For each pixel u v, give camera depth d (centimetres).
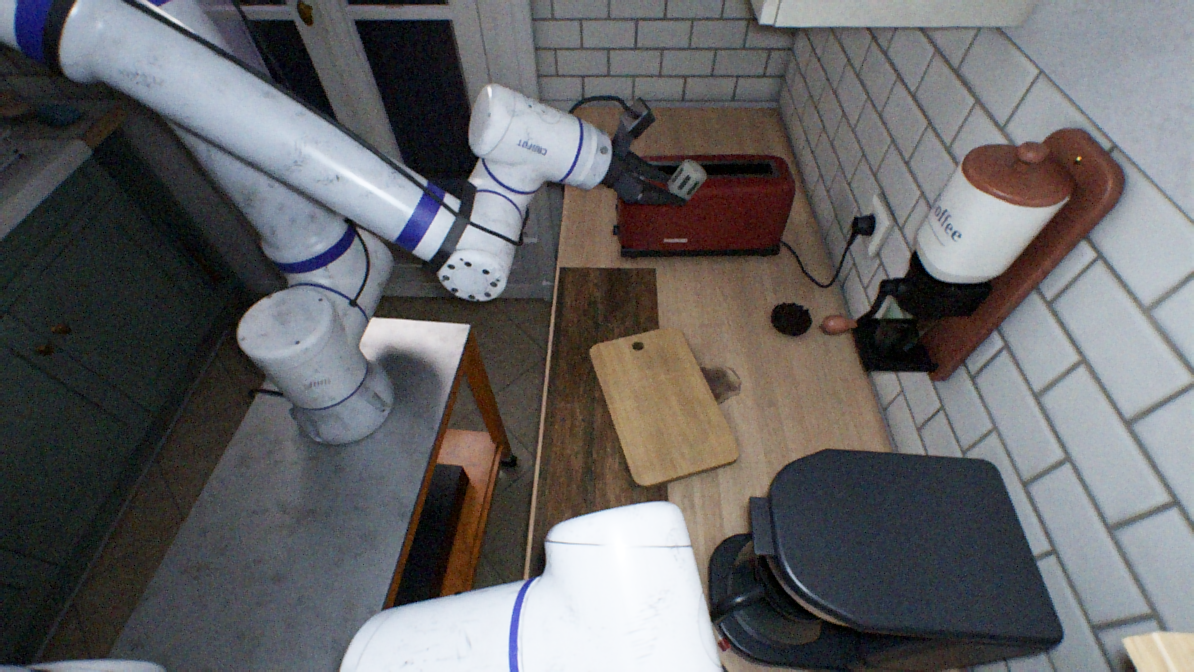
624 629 29.8
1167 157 46.3
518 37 144.1
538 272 219.1
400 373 115.9
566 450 89.8
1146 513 47.6
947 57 77.0
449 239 68.6
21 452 140.3
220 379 207.9
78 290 154.6
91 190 158.0
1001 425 65.1
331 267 94.5
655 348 100.4
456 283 73.4
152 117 168.2
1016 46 63.9
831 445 89.9
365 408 103.8
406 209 66.4
